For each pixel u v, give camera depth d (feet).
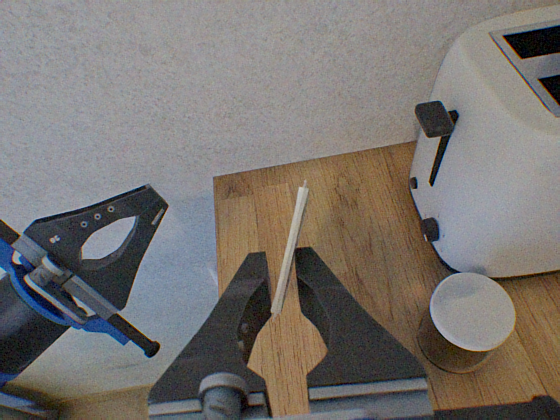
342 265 1.430
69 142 1.484
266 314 0.656
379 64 1.401
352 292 1.368
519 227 1.067
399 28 1.303
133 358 3.335
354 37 1.307
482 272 1.272
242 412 0.460
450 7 1.270
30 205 1.720
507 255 1.180
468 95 1.017
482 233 1.129
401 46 1.357
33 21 1.132
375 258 1.432
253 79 1.379
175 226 1.979
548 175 0.914
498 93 0.948
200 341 0.538
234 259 1.490
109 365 3.388
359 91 1.482
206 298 2.647
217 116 1.483
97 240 1.982
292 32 1.264
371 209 1.552
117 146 1.530
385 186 1.608
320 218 1.553
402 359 0.484
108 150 1.539
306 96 1.467
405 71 1.439
